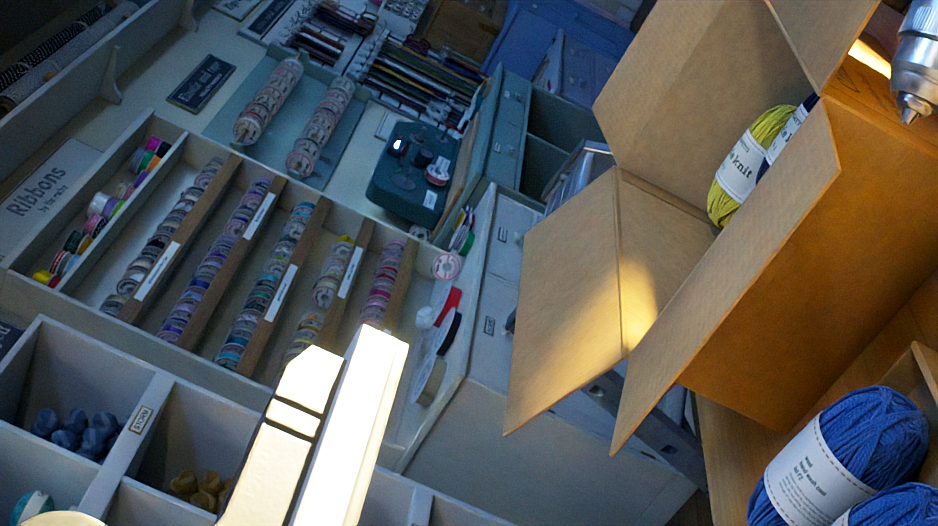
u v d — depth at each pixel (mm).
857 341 778
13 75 2989
